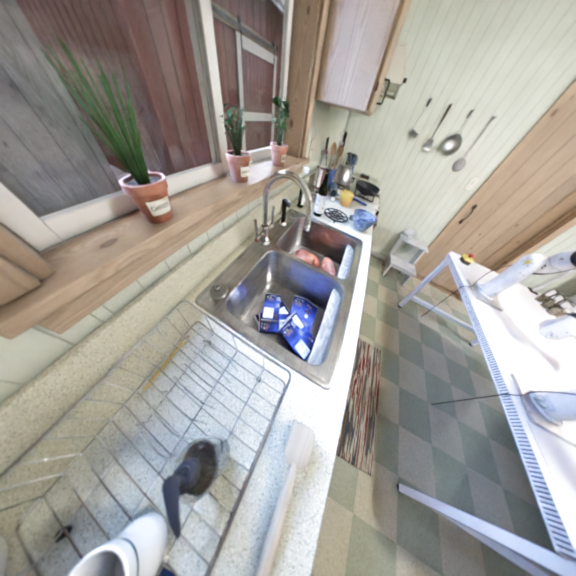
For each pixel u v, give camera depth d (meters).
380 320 1.725
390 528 0.807
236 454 0.301
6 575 0.177
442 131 1.338
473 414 1.240
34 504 0.206
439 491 0.923
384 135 1.560
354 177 1.815
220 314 0.482
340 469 0.947
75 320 0.261
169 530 0.228
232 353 0.422
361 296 0.618
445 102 1.227
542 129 1.091
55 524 0.209
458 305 2.097
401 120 1.429
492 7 0.886
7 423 0.216
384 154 1.658
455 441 1.105
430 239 1.931
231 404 0.353
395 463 0.993
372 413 1.161
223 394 0.362
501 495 0.935
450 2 0.945
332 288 0.677
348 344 0.487
